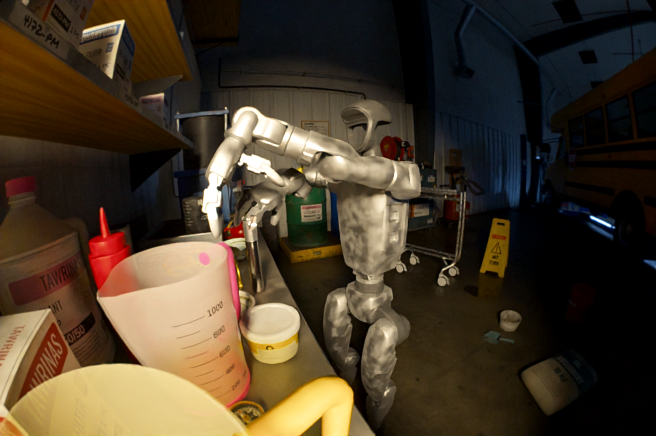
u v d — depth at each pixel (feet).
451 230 13.222
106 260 0.546
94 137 1.238
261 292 1.435
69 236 0.544
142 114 1.147
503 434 1.788
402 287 7.095
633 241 3.527
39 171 0.813
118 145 1.774
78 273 0.571
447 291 6.496
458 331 4.606
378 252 1.933
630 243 3.745
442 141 14.916
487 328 4.443
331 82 12.023
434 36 13.902
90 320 0.576
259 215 1.811
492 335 4.079
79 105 0.650
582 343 2.638
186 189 3.742
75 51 0.349
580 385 1.569
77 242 0.617
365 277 2.198
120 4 0.814
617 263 4.505
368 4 11.542
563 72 19.867
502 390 2.633
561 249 8.038
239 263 1.924
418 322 5.230
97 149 1.704
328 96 11.394
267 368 0.801
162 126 1.601
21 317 0.183
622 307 2.687
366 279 2.174
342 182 2.170
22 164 0.609
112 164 2.086
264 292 1.435
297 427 0.193
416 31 11.454
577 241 8.601
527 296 5.251
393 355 2.014
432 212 12.285
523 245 9.424
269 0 9.478
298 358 0.865
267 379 0.742
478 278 6.987
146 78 2.309
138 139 1.776
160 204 4.019
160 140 2.076
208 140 3.781
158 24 1.315
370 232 1.922
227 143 1.164
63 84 0.417
